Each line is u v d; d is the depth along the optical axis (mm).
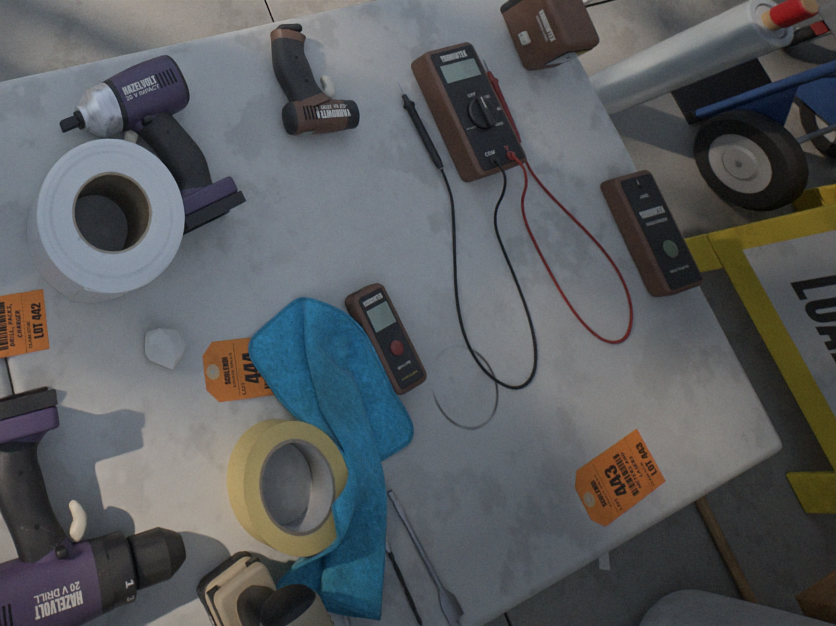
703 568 1640
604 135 1124
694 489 936
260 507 768
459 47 1072
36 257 828
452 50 1067
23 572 697
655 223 1043
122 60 987
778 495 1749
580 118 1126
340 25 1091
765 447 982
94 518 772
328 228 960
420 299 951
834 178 2183
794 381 1743
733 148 1964
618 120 2081
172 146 901
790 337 1745
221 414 841
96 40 1803
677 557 1636
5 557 741
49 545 713
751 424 991
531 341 964
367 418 861
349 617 788
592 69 2132
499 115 1041
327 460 801
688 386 991
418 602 812
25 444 738
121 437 808
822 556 1715
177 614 756
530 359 954
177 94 918
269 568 792
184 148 903
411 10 1132
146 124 901
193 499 801
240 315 890
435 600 817
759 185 1925
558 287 1001
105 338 844
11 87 936
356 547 806
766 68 2297
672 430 961
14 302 836
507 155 1015
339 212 973
